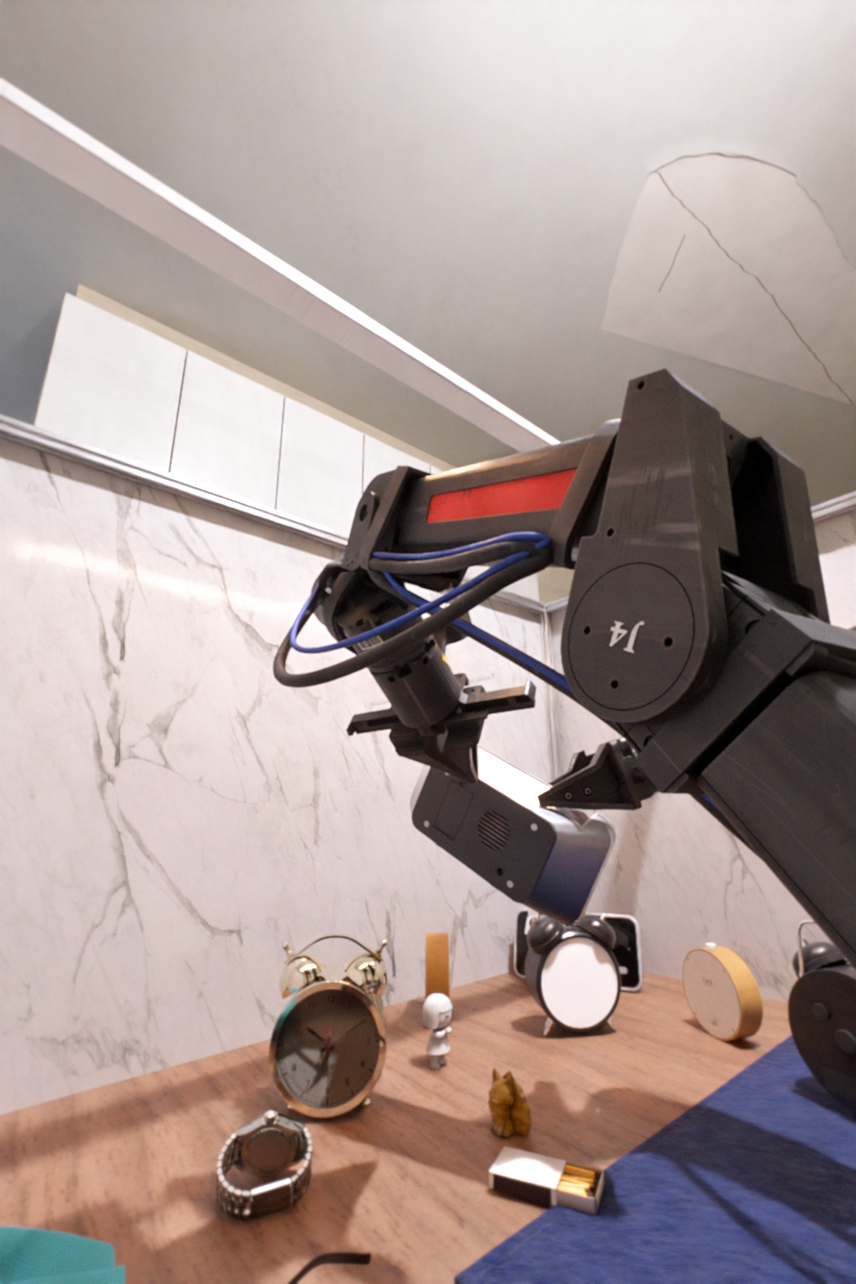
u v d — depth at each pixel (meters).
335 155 1.551
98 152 0.399
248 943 0.709
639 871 1.006
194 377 1.688
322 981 0.541
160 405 1.599
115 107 1.439
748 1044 0.664
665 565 0.169
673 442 0.173
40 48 1.327
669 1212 0.384
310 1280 0.337
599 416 2.595
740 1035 0.658
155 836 0.669
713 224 1.747
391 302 2.000
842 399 2.506
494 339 2.163
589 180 1.621
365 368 2.295
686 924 0.927
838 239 1.796
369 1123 0.506
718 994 0.684
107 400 1.506
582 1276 0.332
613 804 0.477
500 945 0.978
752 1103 0.524
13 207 1.671
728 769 0.160
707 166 1.589
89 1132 0.498
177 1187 0.423
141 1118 0.520
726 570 0.222
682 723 0.170
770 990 0.820
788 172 1.607
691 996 0.725
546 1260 0.344
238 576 0.817
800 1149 0.452
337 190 1.638
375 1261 0.350
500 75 1.387
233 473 1.696
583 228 1.755
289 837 0.776
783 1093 0.541
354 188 1.634
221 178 1.603
